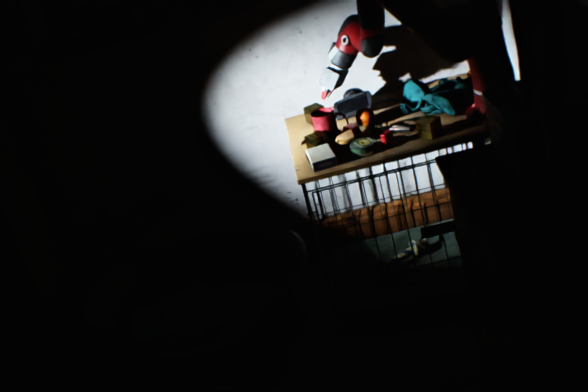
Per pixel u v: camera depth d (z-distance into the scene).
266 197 3.722
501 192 2.290
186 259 3.743
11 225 3.168
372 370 3.159
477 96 3.132
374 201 3.742
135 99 3.510
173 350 3.386
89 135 3.553
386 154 3.082
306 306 3.588
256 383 3.241
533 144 2.216
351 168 3.063
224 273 3.763
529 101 2.286
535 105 2.258
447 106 3.222
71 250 3.745
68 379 3.412
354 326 3.341
